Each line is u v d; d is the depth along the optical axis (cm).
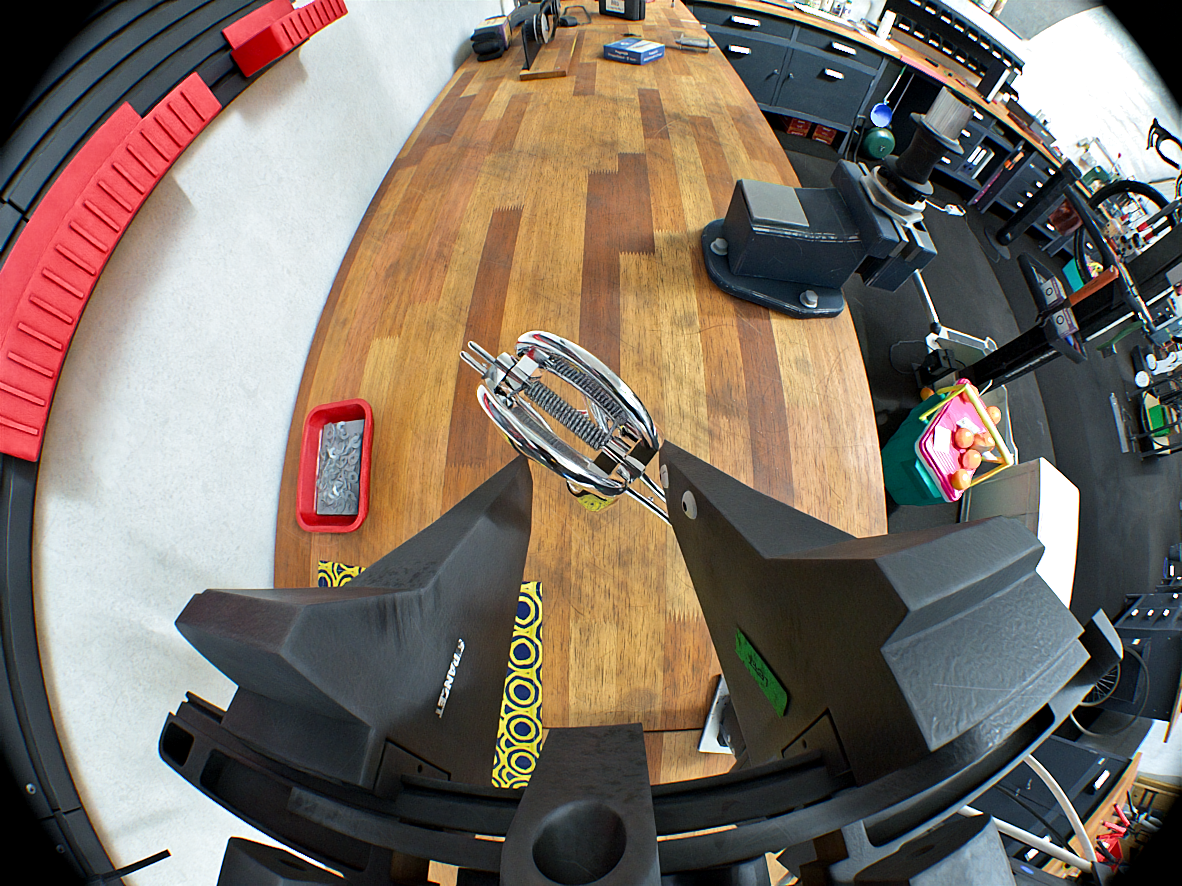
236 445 28.5
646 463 6.2
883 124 125.6
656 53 52.4
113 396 13.0
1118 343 130.4
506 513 7.9
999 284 137.6
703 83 50.6
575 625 29.8
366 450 31.4
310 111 26.8
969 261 140.5
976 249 143.7
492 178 43.1
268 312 31.3
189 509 21.8
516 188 42.2
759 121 46.6
